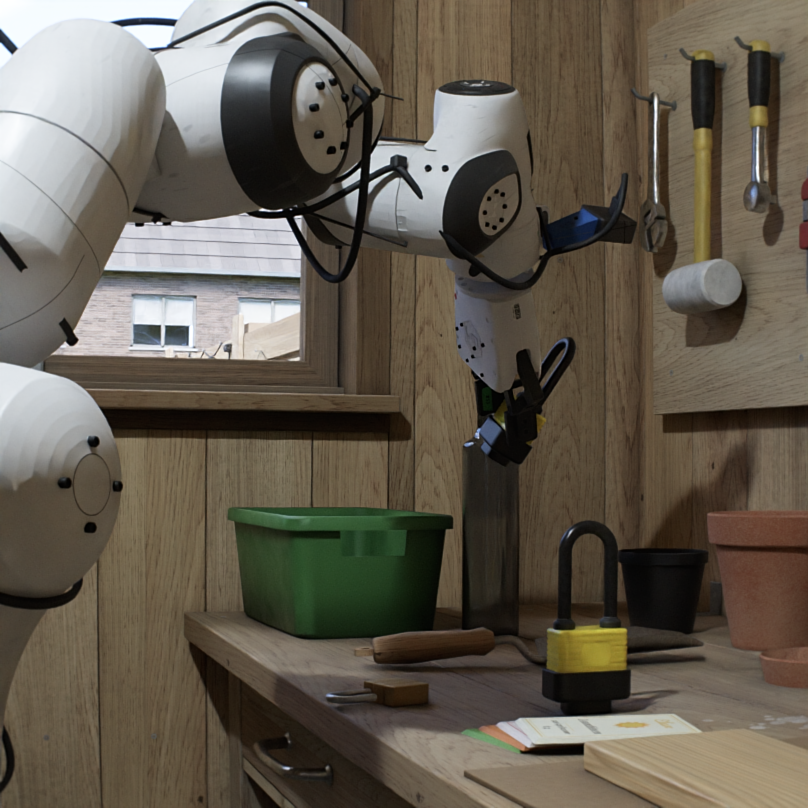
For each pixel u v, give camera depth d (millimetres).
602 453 1948
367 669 1287
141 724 1745
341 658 1358
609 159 1971
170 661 1760
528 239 1315
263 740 1409
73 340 752
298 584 1493
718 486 1756
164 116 829
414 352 1874
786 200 1562
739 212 1660
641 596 1539
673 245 1817
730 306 1679
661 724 944
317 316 1909
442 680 1225
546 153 1943
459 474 1885
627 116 1983
